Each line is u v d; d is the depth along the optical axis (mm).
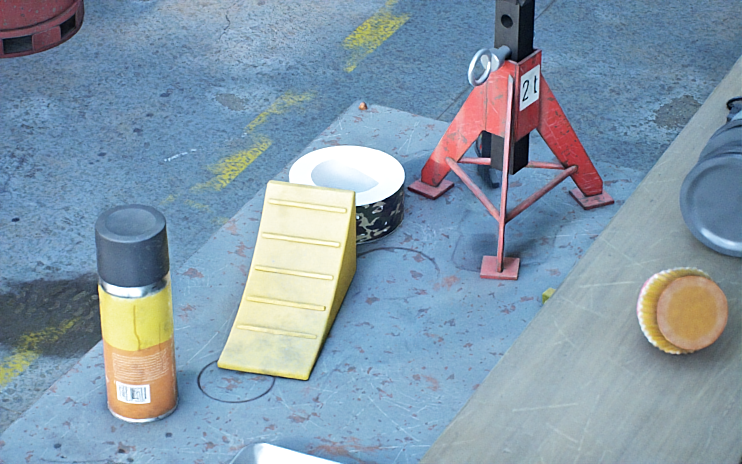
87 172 3417
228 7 3893
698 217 1753
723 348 1650
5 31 3711
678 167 1873
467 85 3648
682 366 1631
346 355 2120
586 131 3518
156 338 1988
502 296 2204
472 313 2179
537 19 3849
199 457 1988
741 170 1716
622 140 3493
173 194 3361
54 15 3748
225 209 3324
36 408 2051
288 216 2192
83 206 3333
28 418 2038
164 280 1971
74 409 2050
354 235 2211
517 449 1548
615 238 1779
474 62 2163
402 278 2232
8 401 2920
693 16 3856
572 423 1573
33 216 3309
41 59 3732
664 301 1610
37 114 3572
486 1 3909
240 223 2322
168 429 2023
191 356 2120
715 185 1733
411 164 2423
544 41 3779
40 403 2058
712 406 1589
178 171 3418
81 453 1994
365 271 2244
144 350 1988
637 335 1664
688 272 1623
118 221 1954
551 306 1697
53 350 3017
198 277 2236
